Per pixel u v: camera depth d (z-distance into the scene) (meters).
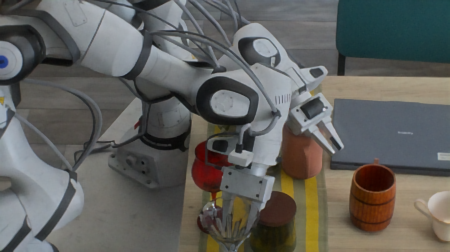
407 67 3.792
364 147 2.324
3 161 1.919
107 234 2.426
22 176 1.943
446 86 2.519
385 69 3.785
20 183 1.959
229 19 4.039
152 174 2.535
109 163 2.596
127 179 2.564
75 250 2.389
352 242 2.140
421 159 2.291
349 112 2.415
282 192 2.101
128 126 2.714
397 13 2.741
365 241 2.142
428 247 2.126
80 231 2.434
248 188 1.973
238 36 2.197
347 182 2.274
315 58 3.842
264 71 1.939
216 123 1.934
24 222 1.953
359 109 2.423
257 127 1.946
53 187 1.981
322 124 2.200
